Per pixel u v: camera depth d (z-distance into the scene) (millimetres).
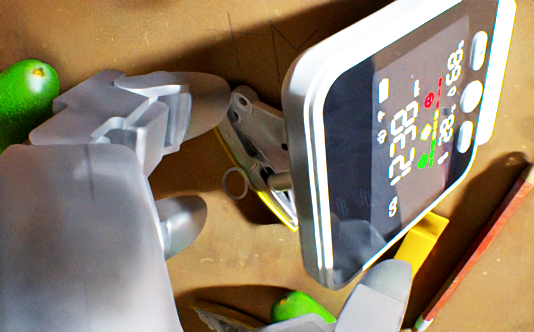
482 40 160
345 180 142
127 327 77
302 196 143
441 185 193
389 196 166
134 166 108
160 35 265
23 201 88
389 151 152
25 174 94
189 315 517
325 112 121
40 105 324
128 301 80
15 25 330
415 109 151
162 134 152
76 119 124
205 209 216
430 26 136
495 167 212
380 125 142
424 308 304
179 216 200
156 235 96
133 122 135
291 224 299
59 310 74
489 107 190
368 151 143
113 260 84
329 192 139
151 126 137
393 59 131
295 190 145
